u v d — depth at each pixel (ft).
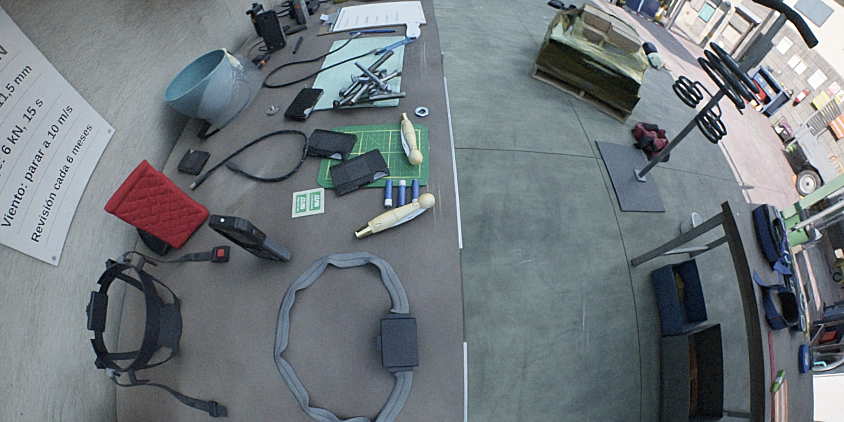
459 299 1.095
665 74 7.221
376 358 0.993
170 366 0.891
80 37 0.479
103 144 0.880
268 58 1.907
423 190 1.314
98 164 0.867
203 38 1.626
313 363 0.974
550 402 3.058
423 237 1.213
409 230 1.227
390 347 0.924
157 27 1.062
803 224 2.037
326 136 1.412
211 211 1.277
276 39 1.877
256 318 1.044
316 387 0.930
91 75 0.659
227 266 1.144
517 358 3.385
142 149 1.249
